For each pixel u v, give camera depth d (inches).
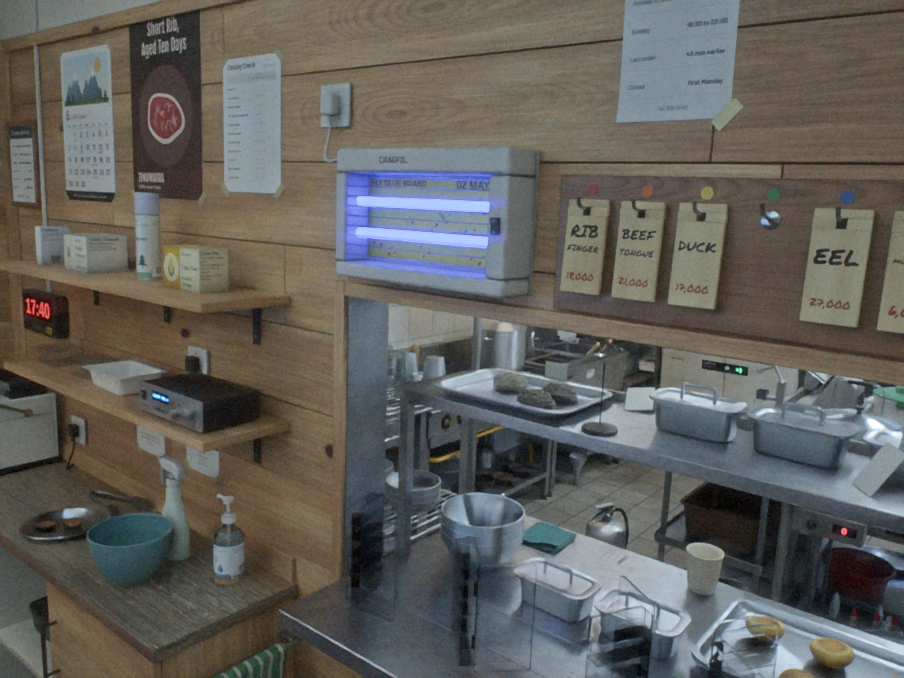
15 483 88.68
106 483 89.92
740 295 40.39
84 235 74.68
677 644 55.20
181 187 73.68
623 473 199.63
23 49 92.36
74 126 86.09
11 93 95.71
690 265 41.12
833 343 37.75
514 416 58.89
